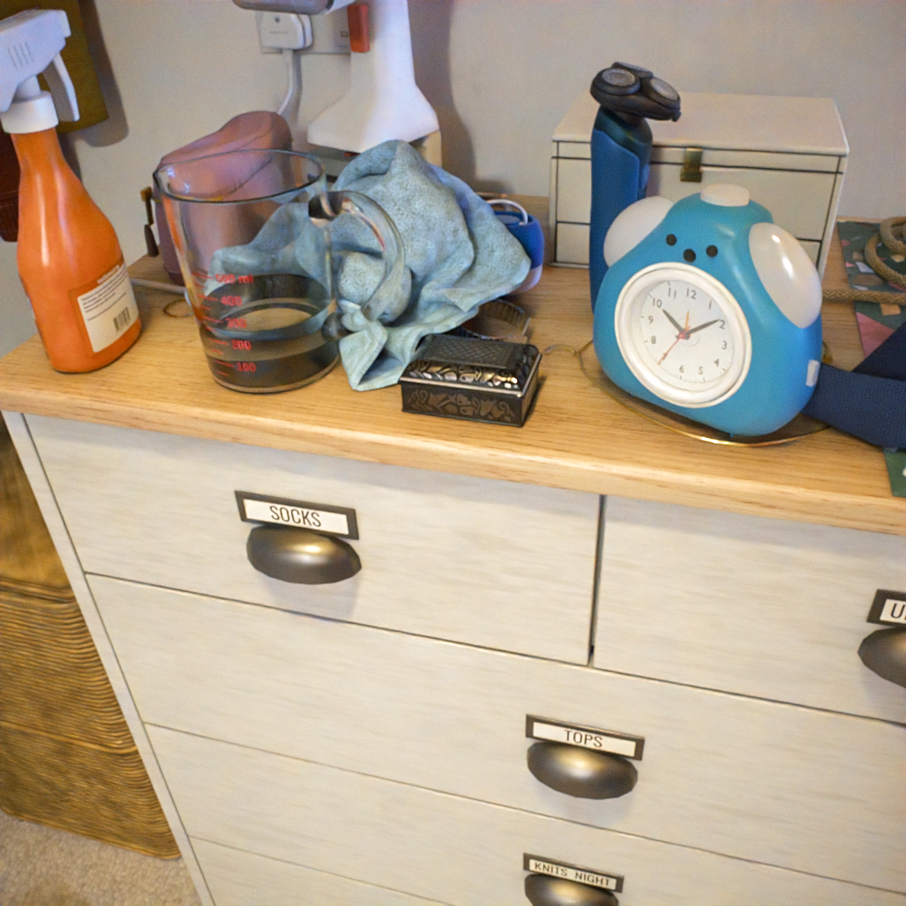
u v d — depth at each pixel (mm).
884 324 634
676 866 741
